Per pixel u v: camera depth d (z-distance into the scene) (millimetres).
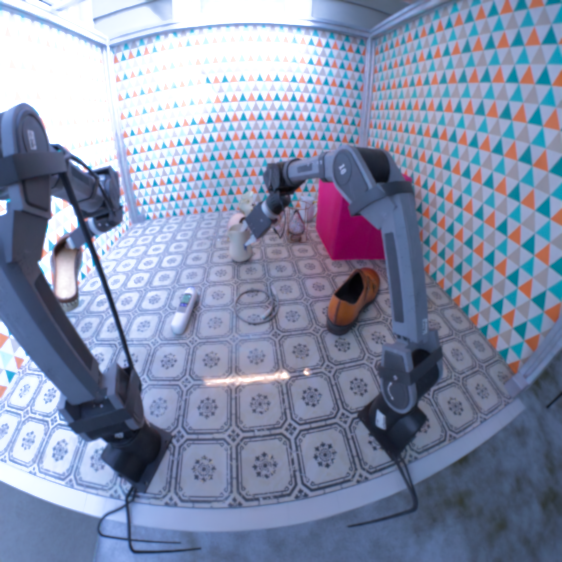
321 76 861
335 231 705
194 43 724
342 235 706
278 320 539
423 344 274
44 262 481
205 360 445
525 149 291
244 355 458
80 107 579
